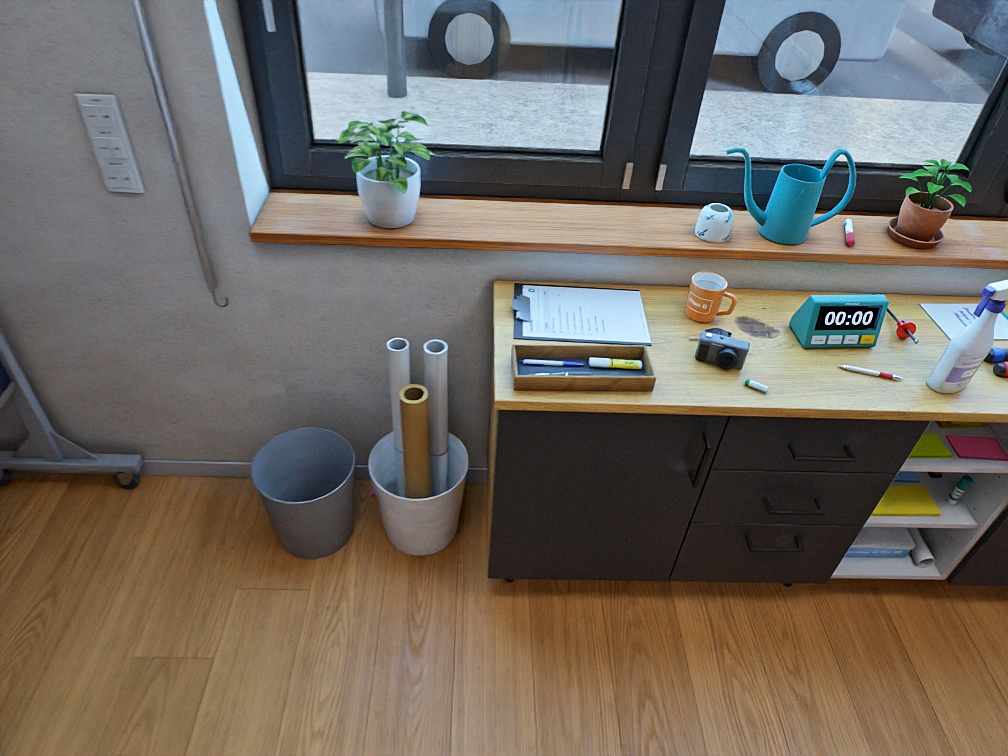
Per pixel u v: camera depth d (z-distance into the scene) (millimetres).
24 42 1398
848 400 1498
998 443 1729
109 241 1701
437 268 1763
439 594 1992
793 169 1714
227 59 1488
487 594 1999
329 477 2158
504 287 1759
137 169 1578
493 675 1822
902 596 2059
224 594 1959
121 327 1874
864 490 1669
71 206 1638
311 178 1812
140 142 1538
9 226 1670
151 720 1695
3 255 1722
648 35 1571
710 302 1641
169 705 1724
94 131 1511
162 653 1822
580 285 1782
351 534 2125
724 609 1999
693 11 1539
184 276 1770
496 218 1763
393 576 2029
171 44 1405
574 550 1817
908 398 1512
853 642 1940
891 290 1824
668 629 1944
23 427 2120
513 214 1783
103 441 2164
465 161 1763
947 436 1739
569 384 1464
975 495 1832
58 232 1682
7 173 1581
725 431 1529
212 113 1498
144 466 2234
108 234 1688
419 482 1905
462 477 1932
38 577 1969
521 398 1453
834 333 1609
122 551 2047
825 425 1520
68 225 1670
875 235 1794
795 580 1924
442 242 1680
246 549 2073
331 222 1708
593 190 1843
